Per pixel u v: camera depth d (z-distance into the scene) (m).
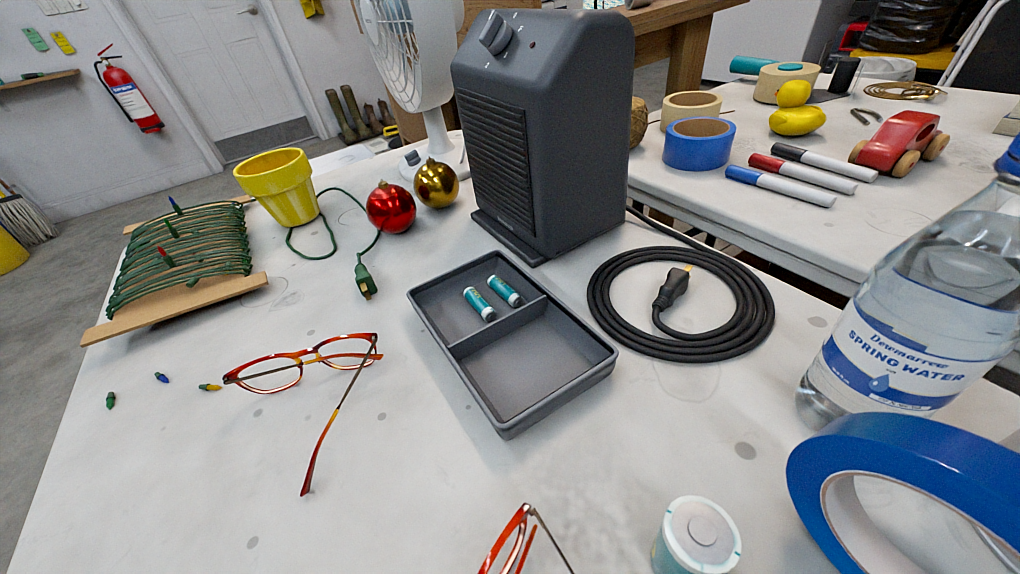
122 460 0.336
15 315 1.944
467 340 0.353
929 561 0.214
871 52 2.055
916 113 0.482
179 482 0.312
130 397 0.390
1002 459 0.144
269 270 0.534
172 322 0.475
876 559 0.201
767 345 0.333
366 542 0.260
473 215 0.549
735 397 0.302
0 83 2.302
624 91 0.367
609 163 0.407
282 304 0.472
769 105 0.728
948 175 0.483
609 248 0.466
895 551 0.203
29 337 1.784
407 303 0.441
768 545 0.229
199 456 0.328
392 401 0.343
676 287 0.370
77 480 0.327
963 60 1.659
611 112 0.373
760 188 0.519
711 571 0.177
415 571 0.244
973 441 0.152
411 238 0.546
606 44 0.331
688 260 0.422
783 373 0.311
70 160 2.697
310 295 0.478
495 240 0.513
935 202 0.447
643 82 3.415
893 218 0.436
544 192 0.390
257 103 3.158
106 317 0.503
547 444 0.294
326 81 3.226
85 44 2.463
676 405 0.303
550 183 0.383
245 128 3.201
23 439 1.333
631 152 0.658
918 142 0.482
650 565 0.230
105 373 0.422
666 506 0.252
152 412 0.372
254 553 0.265
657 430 0.290
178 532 0.283
